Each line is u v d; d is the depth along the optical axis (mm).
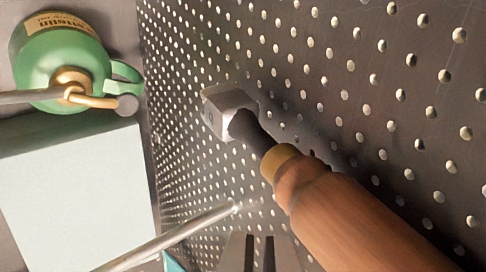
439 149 129
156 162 502
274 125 218
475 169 120
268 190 245
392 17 132
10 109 397
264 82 216
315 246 147
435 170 132
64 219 405
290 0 178
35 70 325
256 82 224
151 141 496
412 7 124
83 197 402
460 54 115
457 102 119
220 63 260
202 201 372
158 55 377
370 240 132
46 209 389
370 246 131
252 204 274
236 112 205
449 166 129
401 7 128
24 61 325
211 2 248
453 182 128
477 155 118
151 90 433
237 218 304
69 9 375
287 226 235
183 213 447
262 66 214
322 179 154
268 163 178
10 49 351
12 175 353
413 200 144
